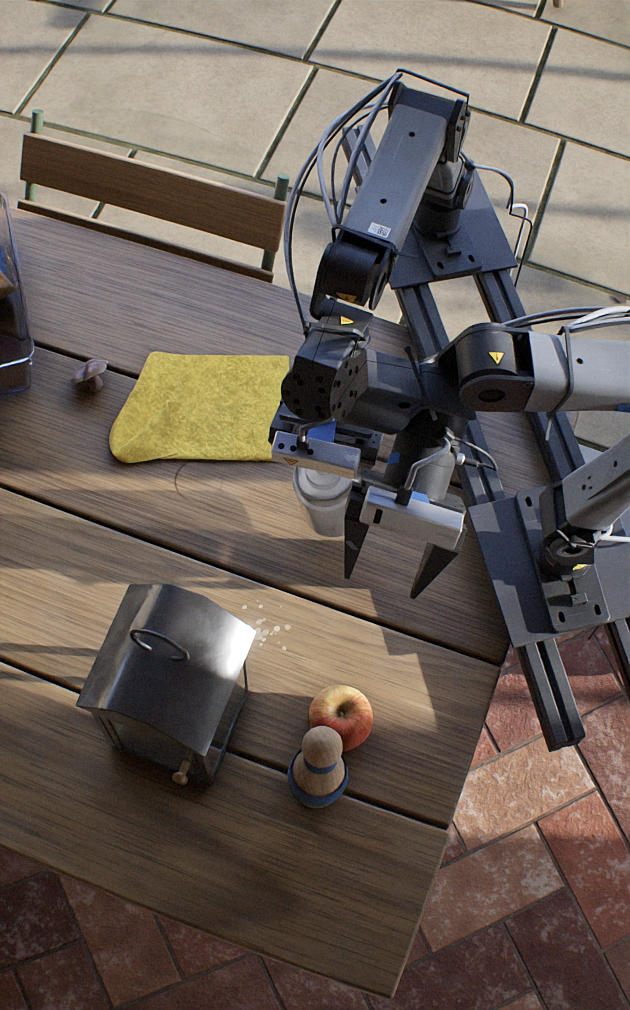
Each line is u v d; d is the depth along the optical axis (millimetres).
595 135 2828
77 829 1321
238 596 1455
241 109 2834
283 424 1269
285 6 3014
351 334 1164
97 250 1688
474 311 2573
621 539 1305
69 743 1367
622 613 1405
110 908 1993
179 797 1342
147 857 1309
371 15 3006
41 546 1479
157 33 2961
